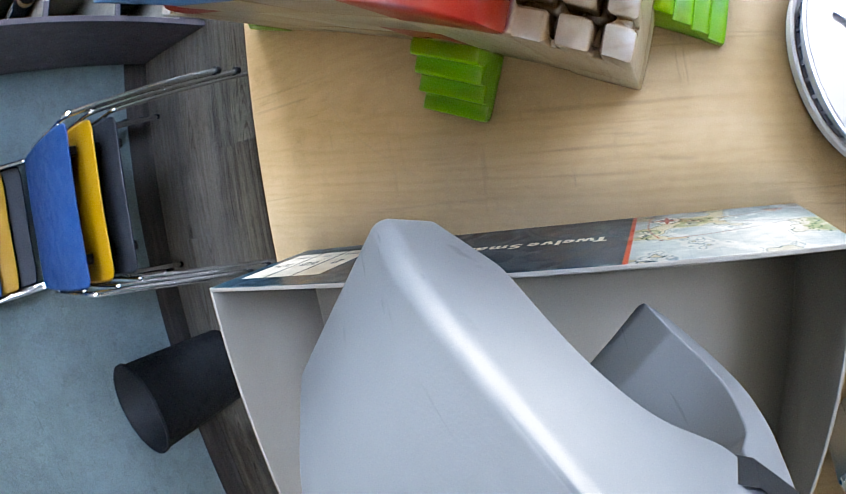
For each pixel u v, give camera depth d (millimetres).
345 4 118
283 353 283
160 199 1587
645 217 215
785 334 191
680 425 112
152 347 1529
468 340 73
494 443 64
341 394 102
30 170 941
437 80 230
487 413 66
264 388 266
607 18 121
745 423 89
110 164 948
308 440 115
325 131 287
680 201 208
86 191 904
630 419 71
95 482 1196
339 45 269
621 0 109
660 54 195
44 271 1005
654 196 213
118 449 1320
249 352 259
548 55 159
